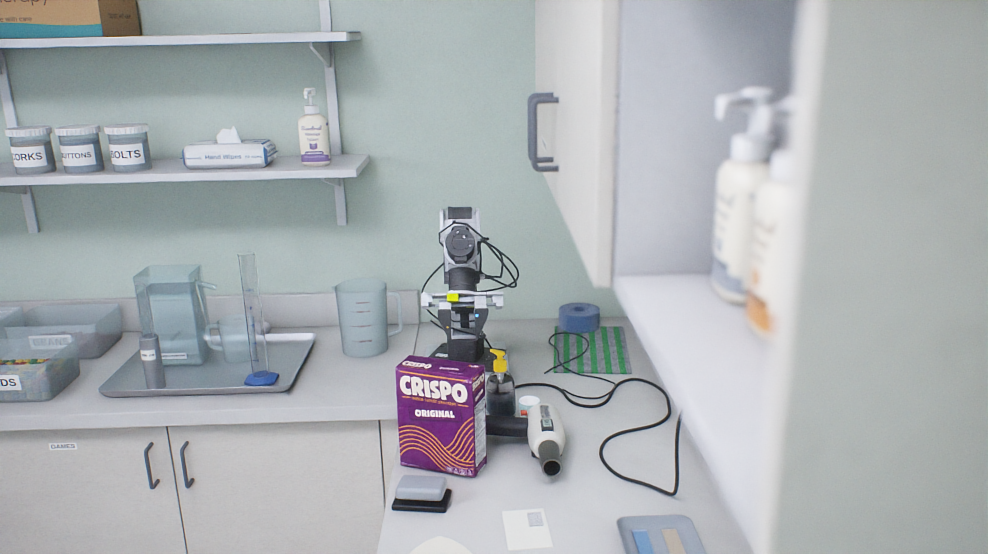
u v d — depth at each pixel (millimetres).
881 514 386
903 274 349
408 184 2199
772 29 741
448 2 2058
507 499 1438
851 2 314
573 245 2264
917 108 327
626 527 1340
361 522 1940
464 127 2155
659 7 733
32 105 2109
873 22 316
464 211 1605
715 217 739
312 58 2091
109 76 2091
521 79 2121
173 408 1814
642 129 766
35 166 1932
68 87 2097
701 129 768
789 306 354
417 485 1410
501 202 2221
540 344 2135
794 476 378
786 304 358
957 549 393
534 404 1656
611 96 766
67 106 2112
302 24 2065
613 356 2038
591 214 836
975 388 367
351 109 2133
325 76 2093
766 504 390
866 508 385
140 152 1941
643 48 743
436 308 2310
